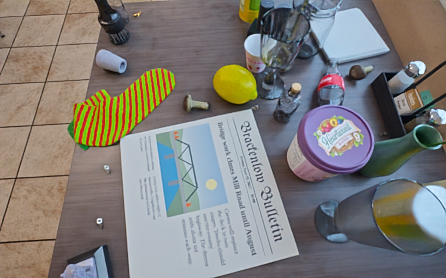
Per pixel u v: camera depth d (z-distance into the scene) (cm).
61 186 116.7
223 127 44.4
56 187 116.5
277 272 35.0
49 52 153.2
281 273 34.9
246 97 42.7
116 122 45.0
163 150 42.7
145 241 36.5
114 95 48.4
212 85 49.1
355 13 55.5
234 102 44.3
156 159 42.0
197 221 37.6
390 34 60.2
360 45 51.4
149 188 39.9
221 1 59.8
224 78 41.7
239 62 51.5
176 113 46.4
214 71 50.6
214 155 42.1
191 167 41.3
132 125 45.1
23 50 154.2
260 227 37.1
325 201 39.1
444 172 40.8
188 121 45.7
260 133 44.4
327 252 36.0
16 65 149.1
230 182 40.1
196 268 34.9
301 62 51.3
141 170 41.2
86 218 38.6
